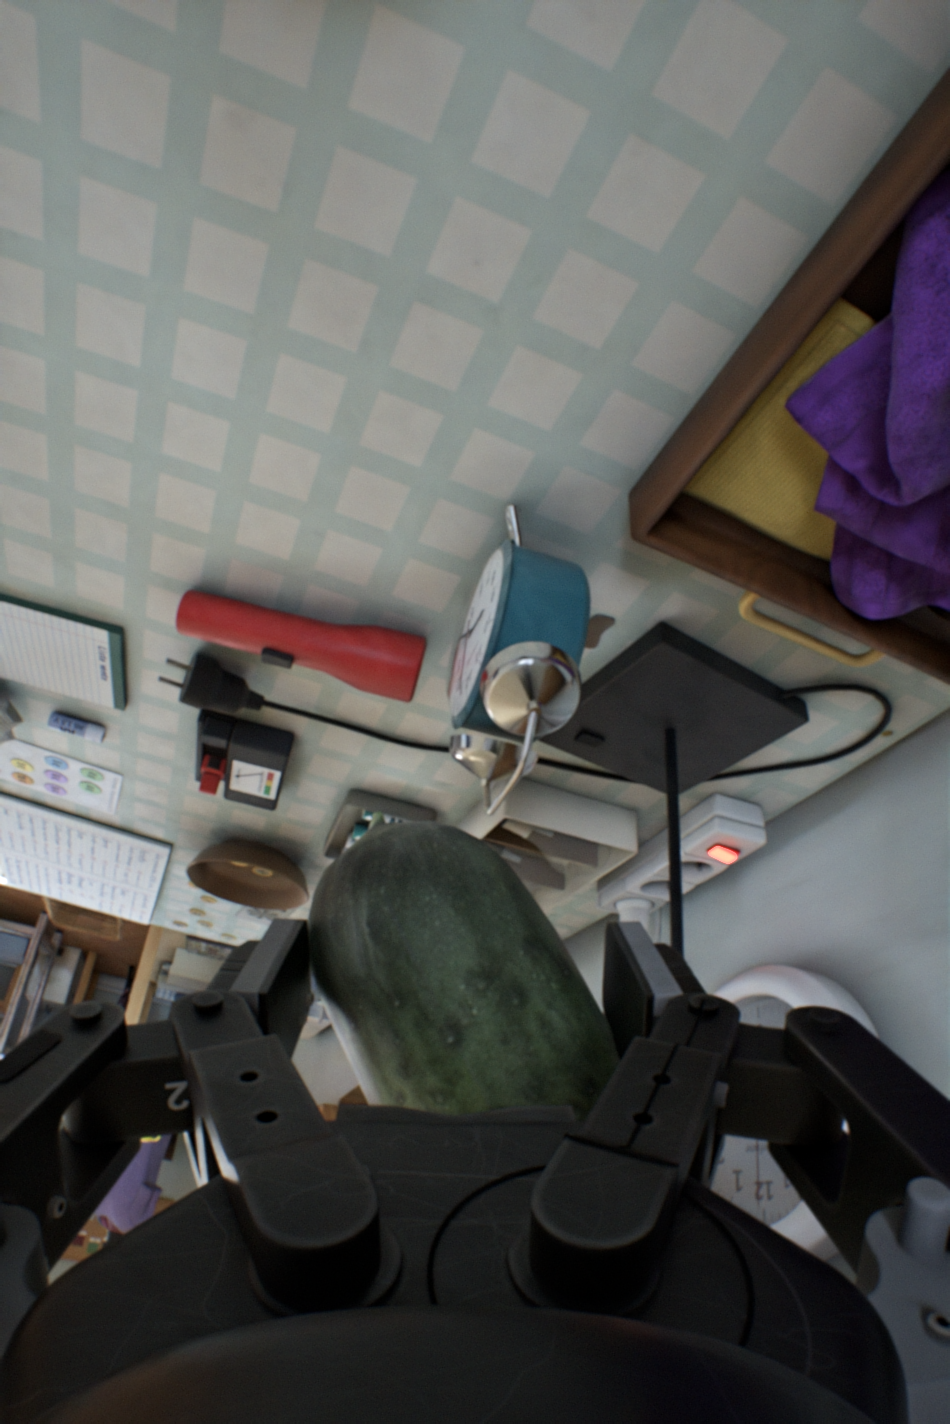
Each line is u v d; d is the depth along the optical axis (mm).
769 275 291
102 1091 107
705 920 754
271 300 321
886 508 339
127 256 305
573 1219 64
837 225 263
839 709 527
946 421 282
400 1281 66
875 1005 526
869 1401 53
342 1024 151
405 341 334
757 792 631
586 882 721
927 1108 89
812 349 305
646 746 557
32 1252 73
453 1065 135
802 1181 104
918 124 229
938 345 254
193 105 254
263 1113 83
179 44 238
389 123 257
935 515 340
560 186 272
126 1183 3386
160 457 399
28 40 238
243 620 472
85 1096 106
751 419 337
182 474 408
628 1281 62
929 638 445
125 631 529
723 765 568
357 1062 149
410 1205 76
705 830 630
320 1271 61
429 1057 136
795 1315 61
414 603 480
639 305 309
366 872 152
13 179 278
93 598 501
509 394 353
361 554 449
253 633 473
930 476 302
